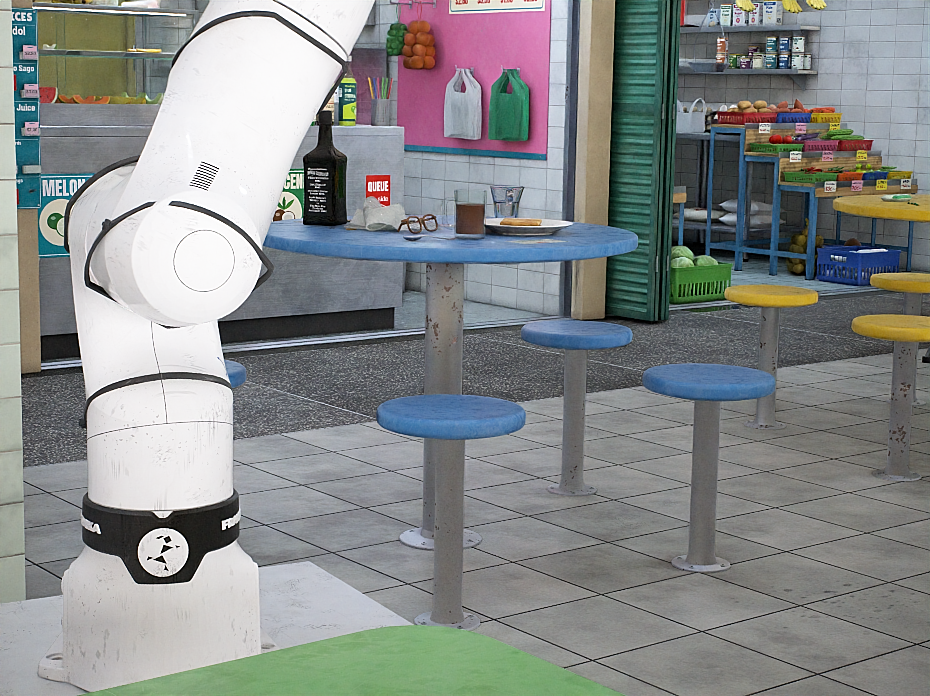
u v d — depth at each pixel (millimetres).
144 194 1161
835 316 8179
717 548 3998
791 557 3934
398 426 3231
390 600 3545
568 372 4473
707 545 3825
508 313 8061
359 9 1249
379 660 981
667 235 7755
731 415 5637
